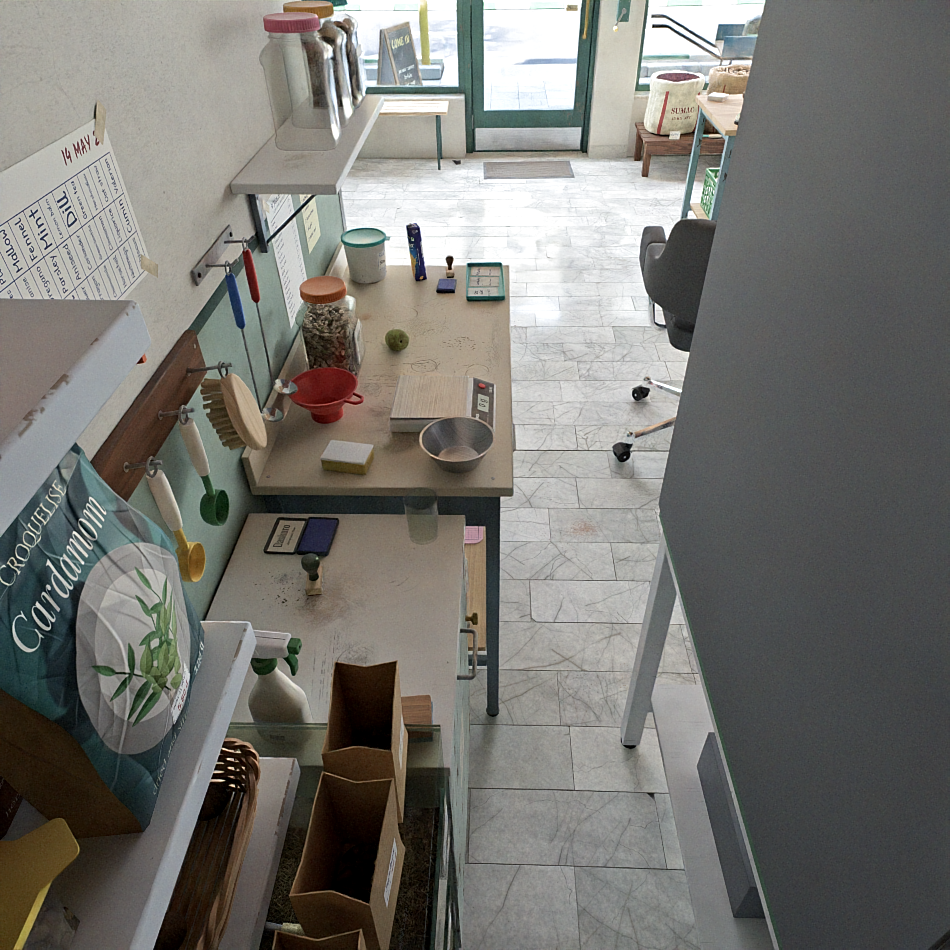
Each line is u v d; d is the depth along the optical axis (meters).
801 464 0.762
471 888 1.646
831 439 0.696
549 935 1.573
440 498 1.466
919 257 0.559
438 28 11.206
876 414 0.617
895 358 0.589
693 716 1.718
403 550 1.340
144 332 0.419
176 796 0.487
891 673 0.597
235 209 1.366
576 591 2.323
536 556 2.447
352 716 0.834
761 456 0.873
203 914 0.631
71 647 0.401
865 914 0.646
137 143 1.004
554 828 1.745
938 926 0.544
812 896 0.750
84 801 0.447
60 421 0.341
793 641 0.785
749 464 0.913
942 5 0.539
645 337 3.623
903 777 0.583
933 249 0.542
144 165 1.023
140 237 1.007
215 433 1.271
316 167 1.405
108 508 0.467
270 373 1.470
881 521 0.609
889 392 0.598
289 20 1.351
